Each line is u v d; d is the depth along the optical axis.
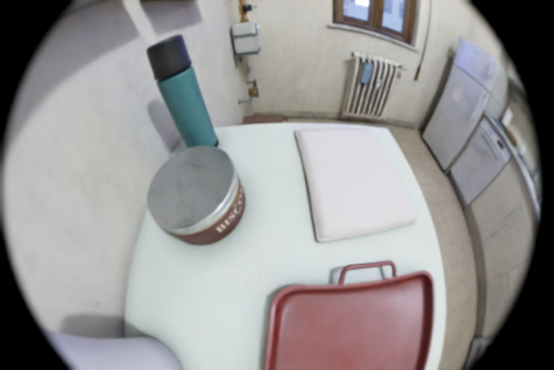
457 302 0.463
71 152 0.118
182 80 0.219
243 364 0.137
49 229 0.070
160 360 0.102
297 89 1.441
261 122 1.068
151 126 0.315
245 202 0.283
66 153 0.108
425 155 1.316
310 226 0.255
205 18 0.434
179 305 0.189
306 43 1.051
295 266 0.222
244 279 0.215
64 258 0.087
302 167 0.325
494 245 0.360
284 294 0.183
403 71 1.052
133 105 0.245
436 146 1.210
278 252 0.236
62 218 0.100
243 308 0.190
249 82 1.307
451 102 0.830
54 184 0.088
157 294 0.196
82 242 0.132
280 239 0.247
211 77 0.616
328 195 0.271
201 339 0.159
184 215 0.195
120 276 0.199
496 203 0.414
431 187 1.088
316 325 0.167
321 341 0.152
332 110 1.602
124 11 0.102
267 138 0.382
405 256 0.203
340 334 0.154
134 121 0.258
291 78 1.348
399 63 0.998
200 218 0.191
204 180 0.224
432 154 1.321
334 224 0.241
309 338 0.157
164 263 0.229
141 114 0.275
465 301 0.420
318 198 0.269
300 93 1.475
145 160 0.306
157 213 0.198
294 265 0.223
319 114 1.651
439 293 0.145
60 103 0.074
